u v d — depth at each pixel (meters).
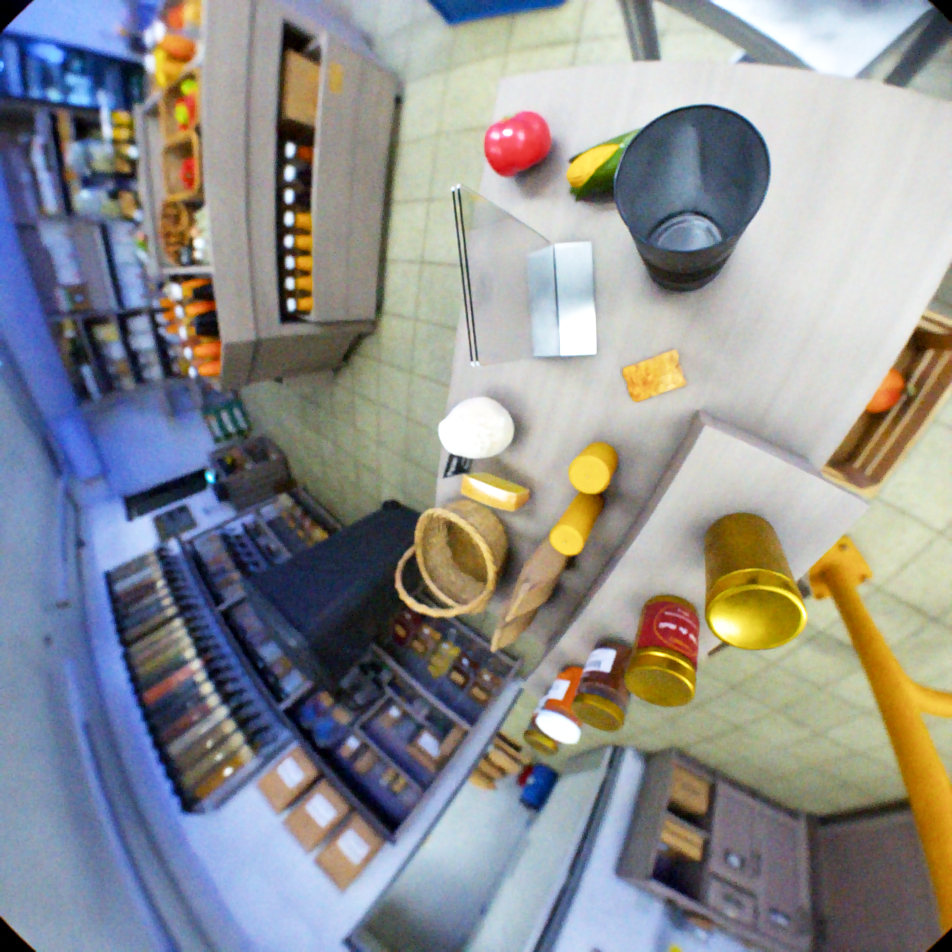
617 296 0.351
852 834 0.820
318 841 1.057
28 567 1.233
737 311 0.279
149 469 3.162
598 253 0.340
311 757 1.335
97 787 0.717
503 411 0.463
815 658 0.916
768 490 0.227
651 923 0.926
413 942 1.614
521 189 0.351
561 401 0.458
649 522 0.310
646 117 0.235
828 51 0.125
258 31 0.508
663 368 0.350
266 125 0.725
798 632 0.158
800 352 0.255
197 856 0.890
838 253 0.196
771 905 0.762
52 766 0.660
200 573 2.182
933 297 0.413
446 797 1.493
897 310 0.180
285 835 1.123
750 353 0.288
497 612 0.781
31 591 1.165
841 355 0.230
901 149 0.122
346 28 0.757
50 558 1.548
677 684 0.239
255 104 0.656
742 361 0.297
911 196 0.134
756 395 0.301
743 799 1.266
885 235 0.162
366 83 0.807
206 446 3.787
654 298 0.327
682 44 0.468
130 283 2.320
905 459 0.577
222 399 4.007
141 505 3.067
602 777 1.785
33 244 1.498
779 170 0.194
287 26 0.560
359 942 0.815
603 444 0.434
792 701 1.027
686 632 0.275
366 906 0.935
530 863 1.597
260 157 0.780
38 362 1.966
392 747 1.679
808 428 0.276
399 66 0.896
